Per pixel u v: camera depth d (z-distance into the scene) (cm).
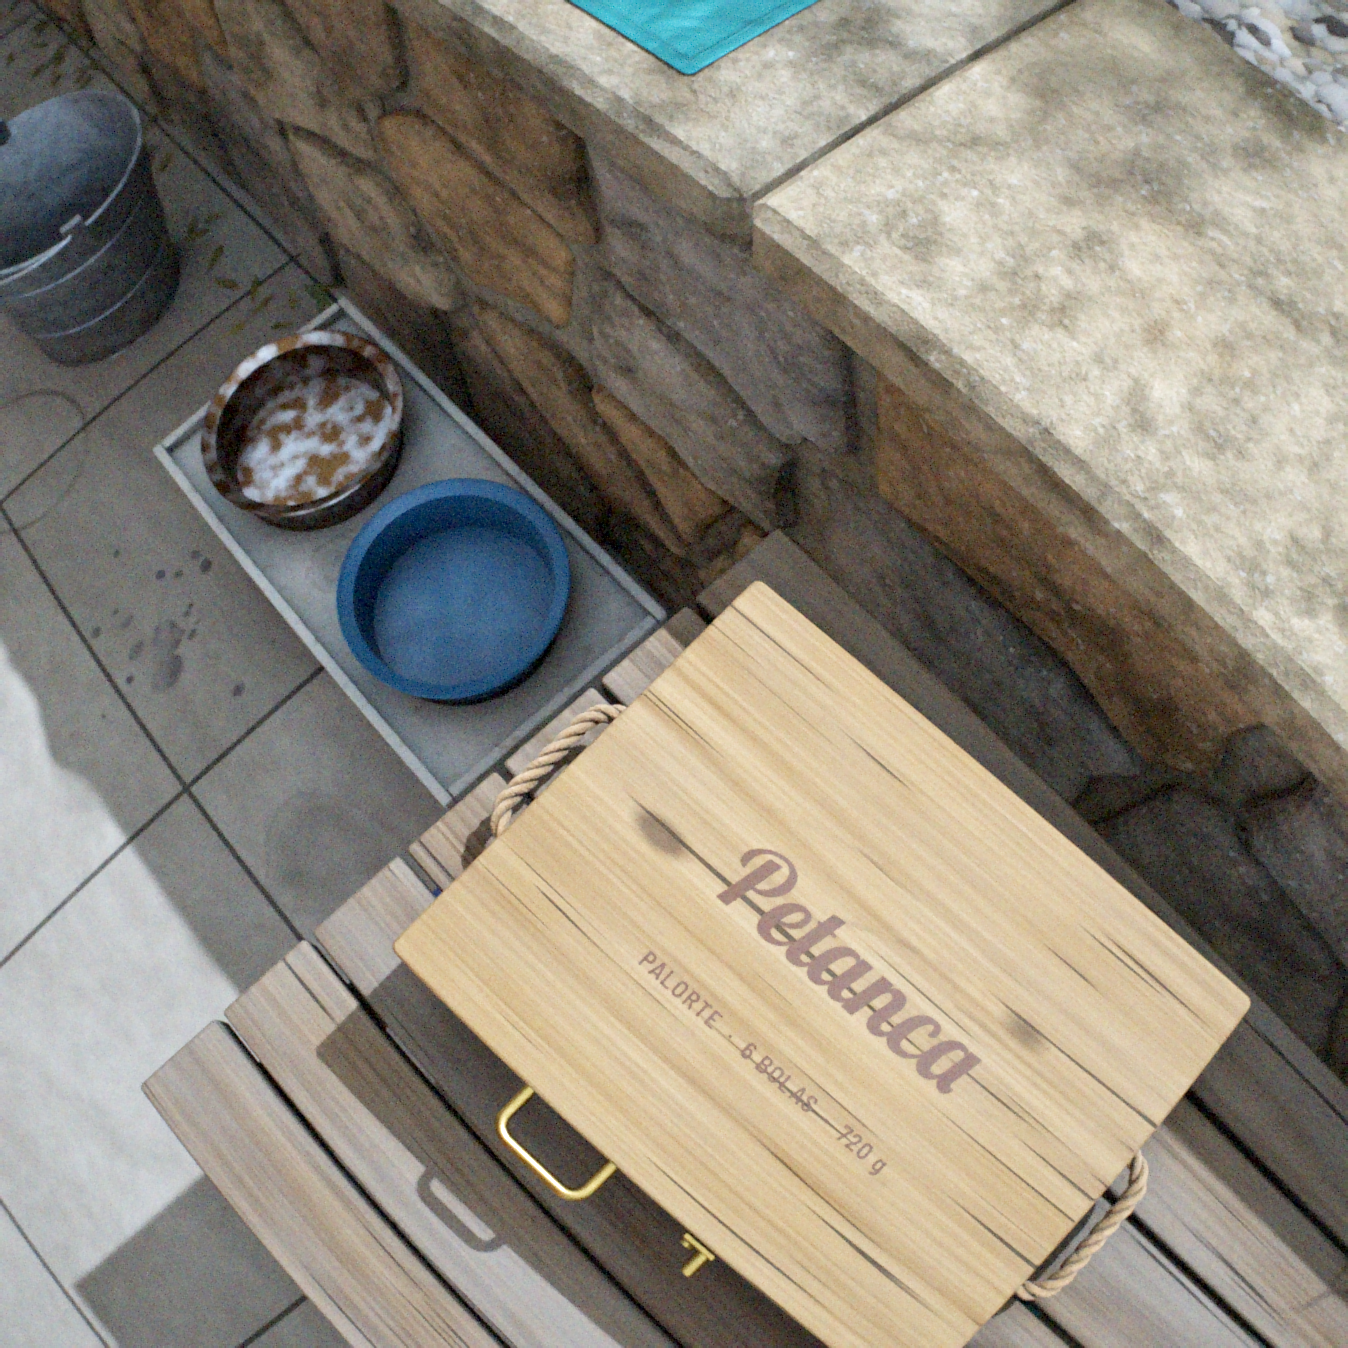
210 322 139.4
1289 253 53.5
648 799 52.3
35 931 115.2
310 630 107.8
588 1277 54.9
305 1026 59.1
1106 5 59.5
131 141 127.8
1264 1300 53.1
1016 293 52.5
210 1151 56.8
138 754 121.5
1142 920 50.2
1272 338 51.8
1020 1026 48.9
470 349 113.8
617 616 107.7
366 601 106.1
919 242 53.4
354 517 111.4
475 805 62.8
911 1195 46.7
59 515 131.2
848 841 51.6
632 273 73.3
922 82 58.0
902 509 68.2
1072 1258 51.8
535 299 93.5
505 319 102.1
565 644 107.0
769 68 57.3
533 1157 49.3
